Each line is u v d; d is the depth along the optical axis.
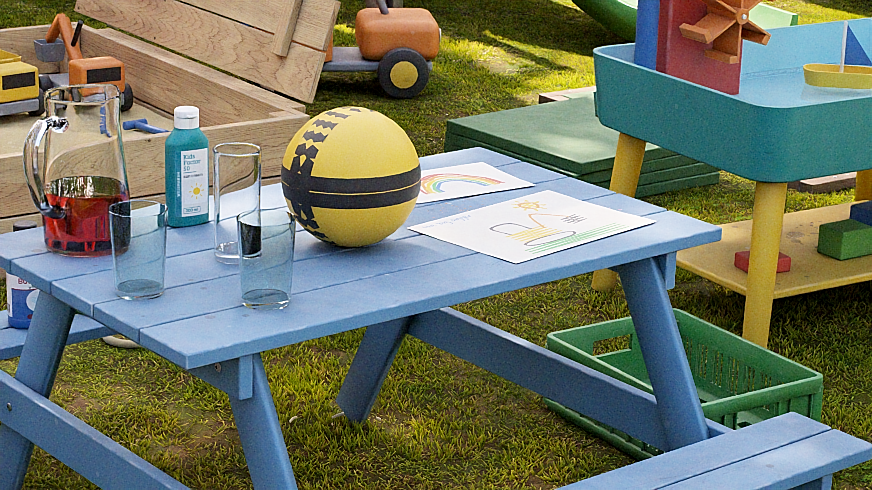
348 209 2.640
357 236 2.676
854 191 4.989
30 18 6.761
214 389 3.613
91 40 5.335
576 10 7.156
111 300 2.509
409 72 5.770
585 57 6.398
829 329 4.010
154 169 4.320
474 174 3.106
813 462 2.661
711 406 3.252
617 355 3.642
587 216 2.907
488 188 3.029
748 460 2.661
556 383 3.069
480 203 2.959
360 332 3.892
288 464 2.422
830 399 3.665
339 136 2.644
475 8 7.128
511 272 2.654
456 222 2.857
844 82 4.195
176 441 3.379
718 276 3.955
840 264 4.048
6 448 2.994
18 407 2.888
